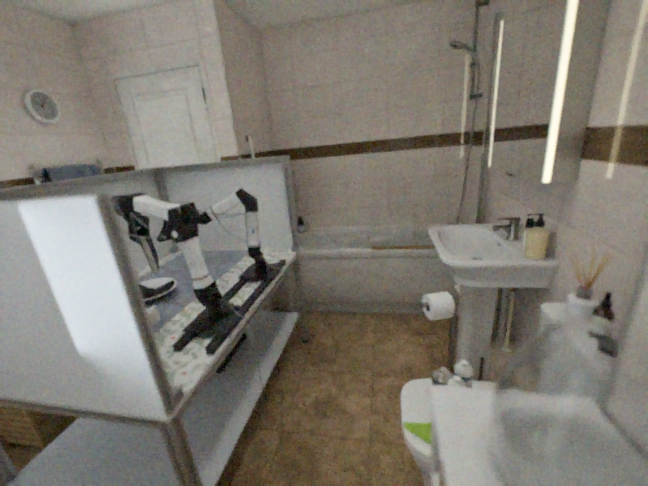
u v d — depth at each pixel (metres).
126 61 2.158
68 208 0.672
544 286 1.339
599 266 0.935
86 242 0.693
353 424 1.625
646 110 0.824
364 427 1.603
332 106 2.722
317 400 1.798
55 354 0.859
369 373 1.964
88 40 2.163
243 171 2.028
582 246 1.103
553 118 1.080
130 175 1.897
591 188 1.049
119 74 2.200
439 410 0.638
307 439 1.569
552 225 1.298
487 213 2.110
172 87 2.155
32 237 0.725
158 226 2.173
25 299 0.807
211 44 2.008
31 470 1.297
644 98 0.830
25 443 1.650
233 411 1.489
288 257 1.970
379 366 2.014
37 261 0.749
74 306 0.774
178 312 1.418
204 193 2.147
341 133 2.783
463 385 1.015
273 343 1.970
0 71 1.744
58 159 2.045
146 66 2.142
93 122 2.299
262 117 2.668
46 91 1.981
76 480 1.237
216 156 2.259
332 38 2.547
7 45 1.779
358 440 1.537
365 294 2.545
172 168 2.102
